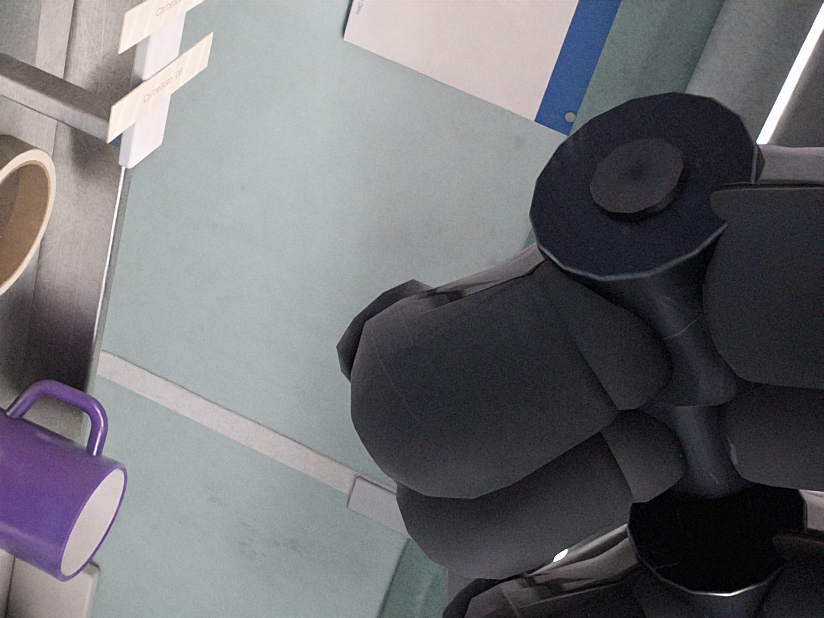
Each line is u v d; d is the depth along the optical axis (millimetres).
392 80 775
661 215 78
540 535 96
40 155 727
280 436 933
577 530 97
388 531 944
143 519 1025
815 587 100
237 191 850
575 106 739
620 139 83
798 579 100
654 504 107
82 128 644
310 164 821
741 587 101
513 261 86
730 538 103
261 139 825
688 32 696
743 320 75
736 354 78
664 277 76
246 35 794
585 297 79
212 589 1036
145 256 901
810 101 475
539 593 106
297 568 993
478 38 740
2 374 851
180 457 979
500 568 97
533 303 80
